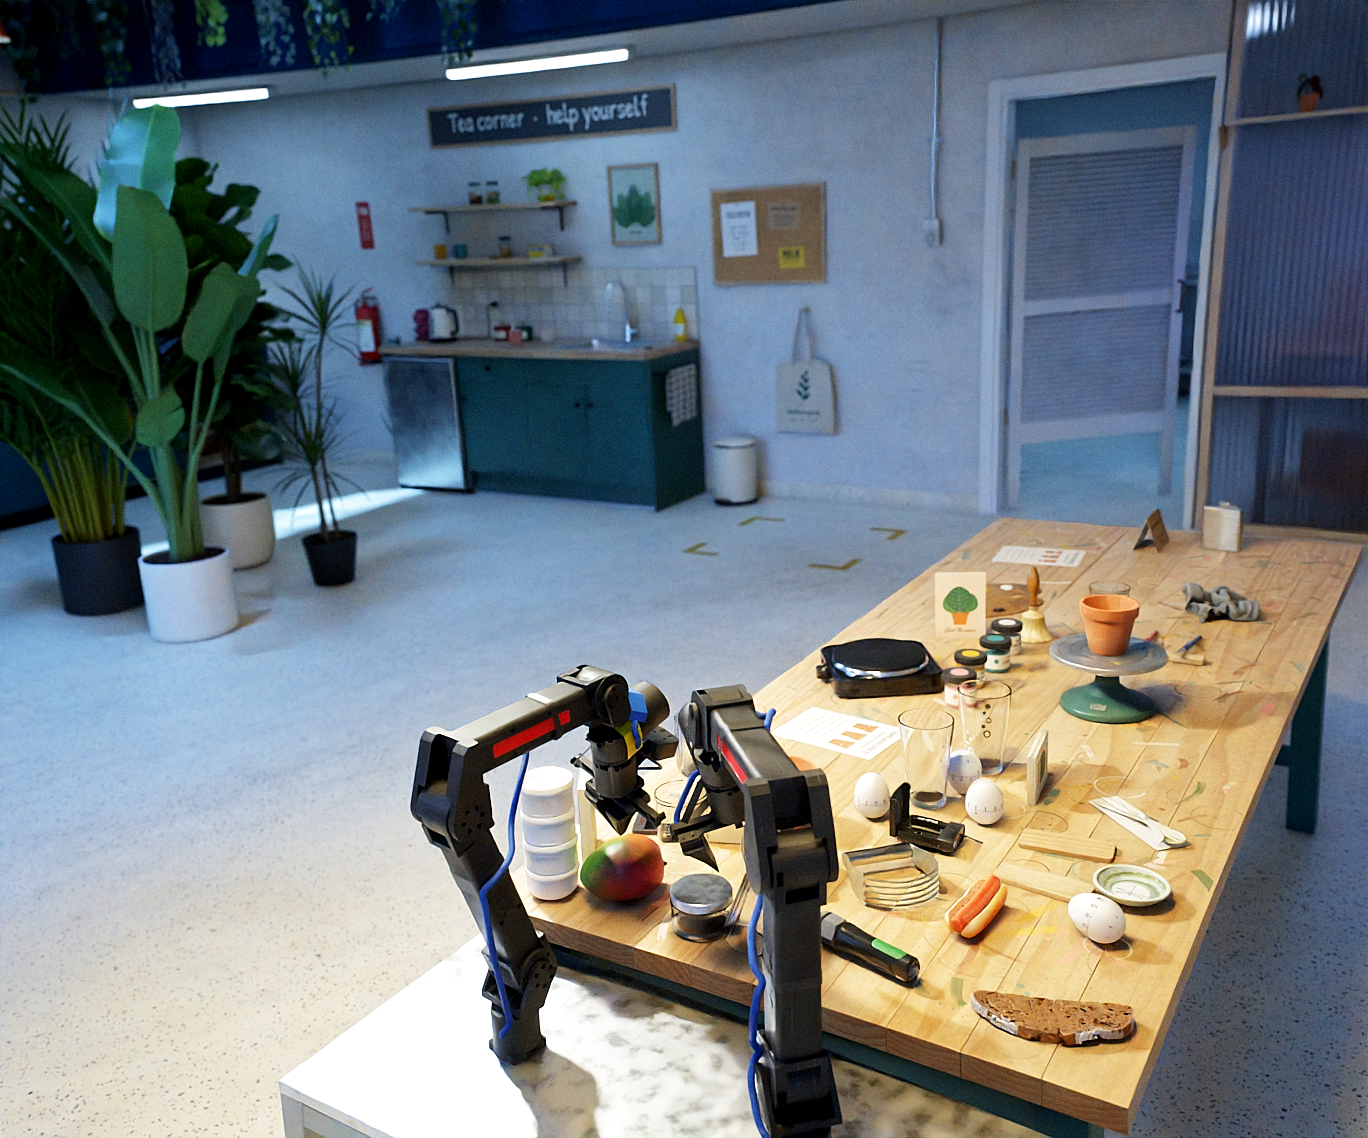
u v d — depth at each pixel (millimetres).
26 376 5343
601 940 1788
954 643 2823
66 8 7488
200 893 3516
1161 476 7029
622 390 7272
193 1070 2813
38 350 5694
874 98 6682
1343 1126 2498
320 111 8649
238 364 6355
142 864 3696
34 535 7630
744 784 1338
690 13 5794
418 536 7125
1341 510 6605
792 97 6909
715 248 7346
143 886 3576
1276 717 2381
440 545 6909
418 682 4932
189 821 3930
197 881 3579
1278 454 6767
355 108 8488
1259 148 9607
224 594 5612
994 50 6326
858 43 6658
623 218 7626
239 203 6295
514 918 1612
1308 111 5661
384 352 8094
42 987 3157
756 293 7303
